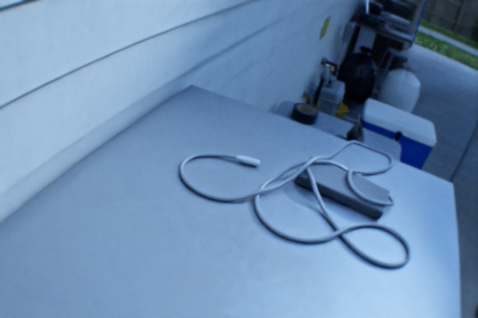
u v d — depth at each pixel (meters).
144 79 0.710
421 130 2.925
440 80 5.692
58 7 0.441
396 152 1.766
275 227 0.552
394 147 1.803
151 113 0.750
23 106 0.454
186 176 0.616
